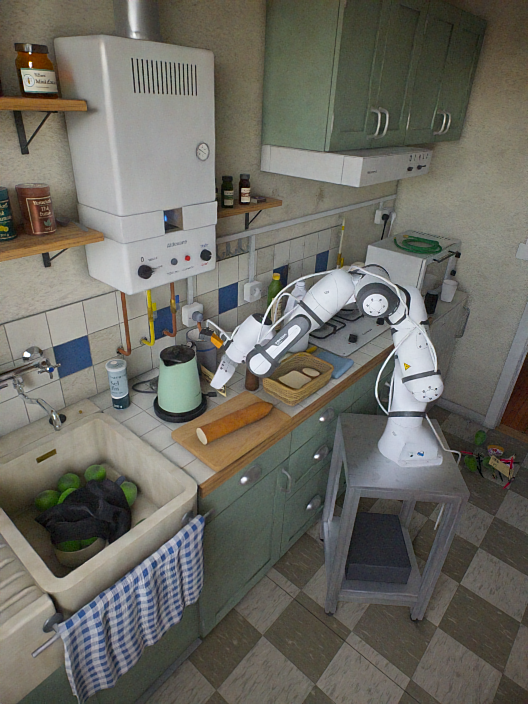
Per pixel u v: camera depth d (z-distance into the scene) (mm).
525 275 2499
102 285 1456
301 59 1537
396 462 1555
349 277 1307
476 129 2410
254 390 1652
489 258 2591
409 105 1908
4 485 1286
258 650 1697
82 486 1452
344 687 1602
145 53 1064
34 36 1074
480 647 1742
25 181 1172
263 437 1402
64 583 967
